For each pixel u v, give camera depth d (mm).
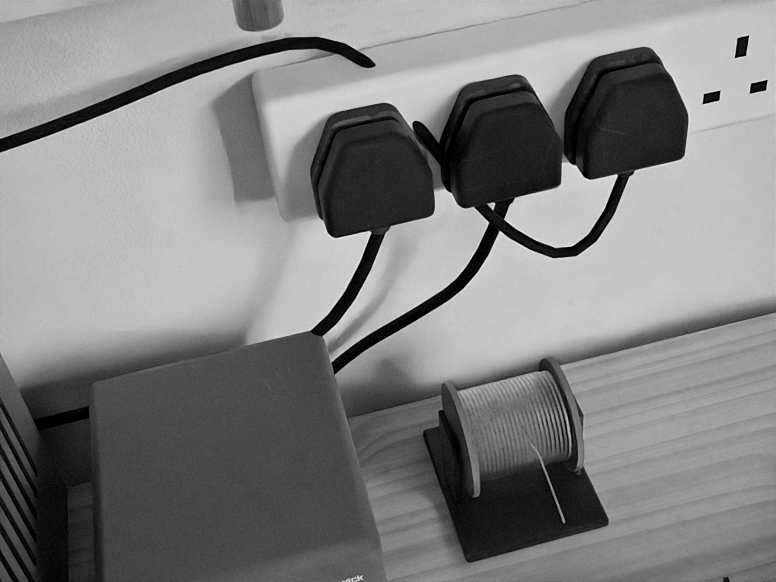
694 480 511
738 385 551
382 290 536
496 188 438
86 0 360
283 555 401
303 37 424
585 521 493
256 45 421
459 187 434
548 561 486
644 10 441
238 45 430
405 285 537
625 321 594
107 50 418
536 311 572
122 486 433
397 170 420
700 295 595
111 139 444
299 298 526
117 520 420
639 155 445
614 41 434
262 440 443
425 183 428
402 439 546
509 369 598
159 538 412
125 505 426
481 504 505
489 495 509
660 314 597
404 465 534
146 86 416
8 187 447
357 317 544
